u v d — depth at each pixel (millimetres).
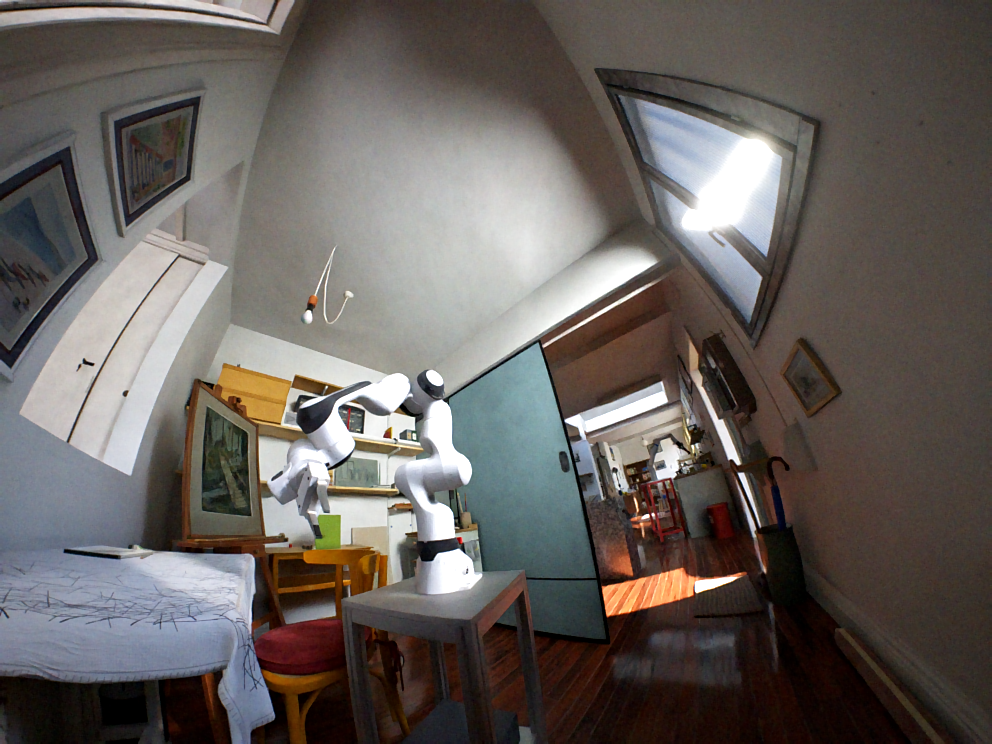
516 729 462
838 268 267
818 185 210
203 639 145
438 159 1048
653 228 1300
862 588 334
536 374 1846
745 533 2038
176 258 994
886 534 260
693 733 379
